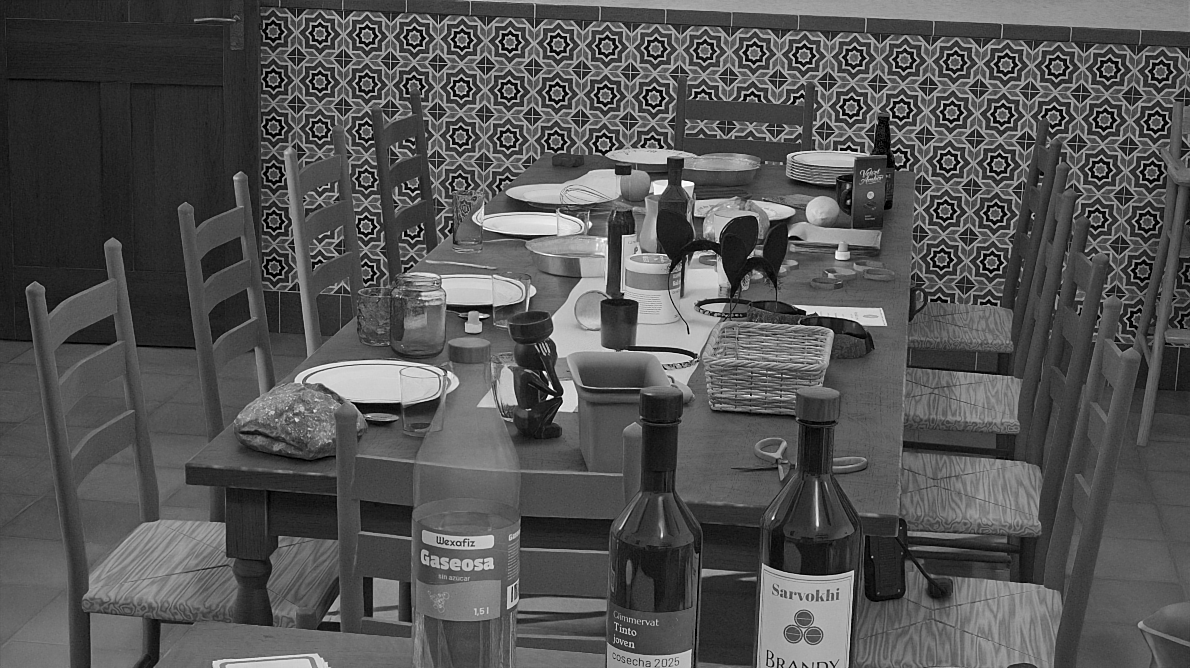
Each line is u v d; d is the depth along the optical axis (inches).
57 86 262.04
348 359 145.83
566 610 184.80
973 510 156.71
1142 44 253.96
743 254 147.58
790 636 69.86
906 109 259.94
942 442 237.95
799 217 202.15
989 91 258.03
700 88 262.98
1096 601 190.72
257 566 125.13
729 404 135.26
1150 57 254.44
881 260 183.69
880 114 205.79
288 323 277.32
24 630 176.71
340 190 199.75
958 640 131.81
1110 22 254.60
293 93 270.54
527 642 109.05
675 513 68.04
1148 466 231.34
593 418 119.90
